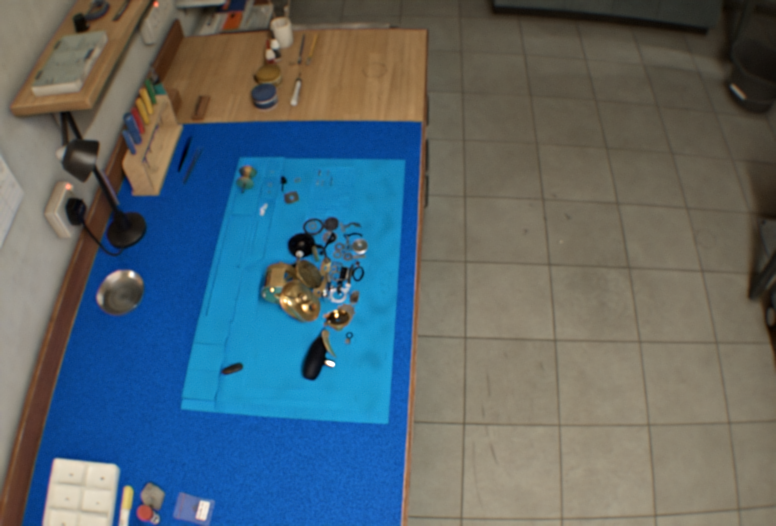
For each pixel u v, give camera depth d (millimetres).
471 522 1832
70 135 1305
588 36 3018
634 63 2897
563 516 1819
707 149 2578
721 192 2445
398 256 1364
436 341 2161
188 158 1562
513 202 2457
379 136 1561
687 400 1983
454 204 2465
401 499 1097
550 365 2089
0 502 1038
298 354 1255
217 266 1372
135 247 1423
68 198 1262
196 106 1649
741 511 1760
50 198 1240
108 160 1498
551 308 2202
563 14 3077
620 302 2198
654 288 2220
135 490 1121
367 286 1329
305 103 1644
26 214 1159
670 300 2190
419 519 1847
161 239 1430
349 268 1355
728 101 2747
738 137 2616
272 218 1437
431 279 2291
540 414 2000
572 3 2938
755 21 3134
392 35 1786
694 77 2842
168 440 1174
